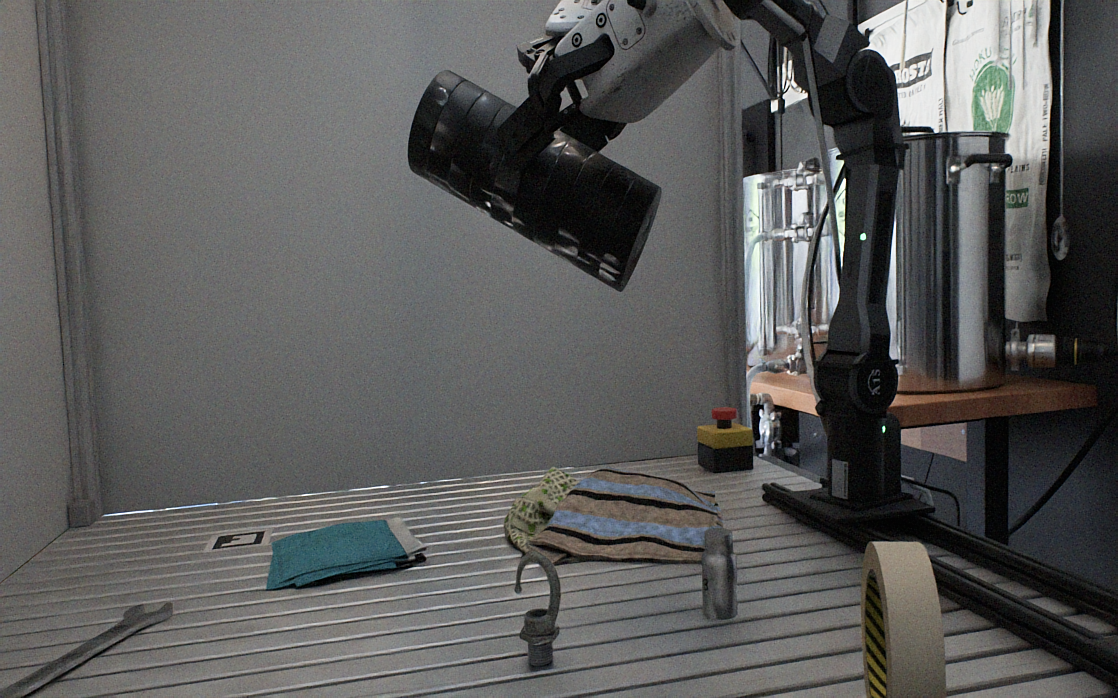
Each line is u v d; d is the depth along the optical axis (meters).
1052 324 2.341
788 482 1.235
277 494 1.302
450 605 0.827
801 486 1.208
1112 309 2.155
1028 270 2.367
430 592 0.864
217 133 1.251
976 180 2.036
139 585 0.930
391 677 0.679
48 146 1.174
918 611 0.493
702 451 1.355
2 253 1.014
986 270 2.063
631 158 1.399
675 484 1.059
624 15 0.556
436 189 1.329
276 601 0.869
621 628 0.751
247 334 1.278
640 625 0.755
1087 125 2.199
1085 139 2.207
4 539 0.980
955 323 2.051
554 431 1.398
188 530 1.142
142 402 1.250
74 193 1.190
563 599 0.826
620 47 0.560
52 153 1.176
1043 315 2.318
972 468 2.282
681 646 0.708
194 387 1.265
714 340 1.453
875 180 0.968
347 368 1.315
